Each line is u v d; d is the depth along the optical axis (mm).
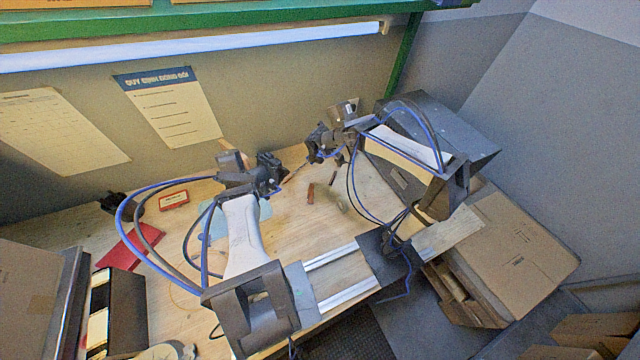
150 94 645
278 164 528
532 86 1215
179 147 824
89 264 668
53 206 779
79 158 693
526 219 1356
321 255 750
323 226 819
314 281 696
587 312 1283
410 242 755
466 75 1328
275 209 851
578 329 1103
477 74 1375
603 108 1010
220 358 564
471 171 753
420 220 487
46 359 488
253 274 259
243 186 434
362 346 1259
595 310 1293
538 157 1298
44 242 714
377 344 1270
